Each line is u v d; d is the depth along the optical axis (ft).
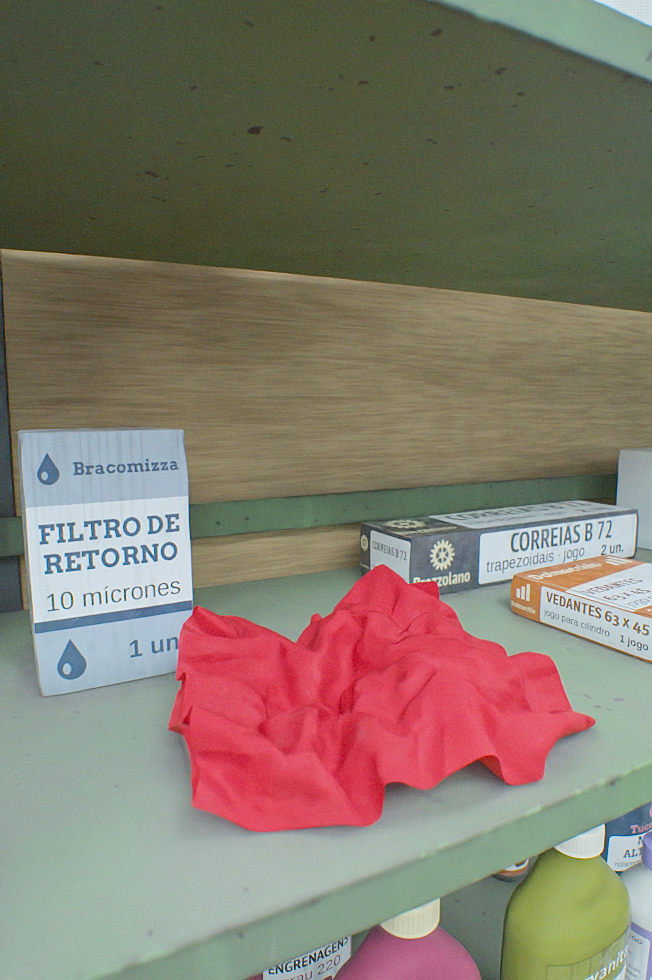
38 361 1.787
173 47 0.735
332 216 1.418
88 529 1.225
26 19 0.668
